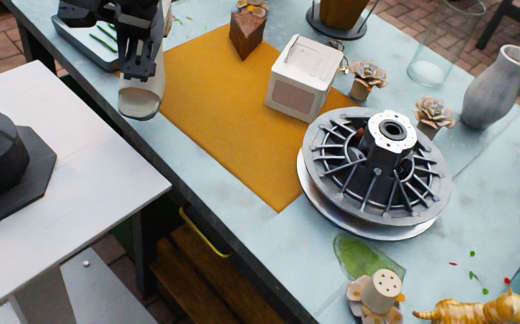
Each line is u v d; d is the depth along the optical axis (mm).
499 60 926
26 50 1274
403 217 759
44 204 733
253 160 850
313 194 808
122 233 1578
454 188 892
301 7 1258
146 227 1261
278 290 710
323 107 988
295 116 944
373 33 1231
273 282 711
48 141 819
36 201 734
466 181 910
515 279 757
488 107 963
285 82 898
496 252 804
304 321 692
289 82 894
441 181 830
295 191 818
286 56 931
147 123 868
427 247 785
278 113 949
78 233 709
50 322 1099
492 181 923
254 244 731
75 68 939
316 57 946
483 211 864
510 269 784
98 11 636
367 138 776
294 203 800
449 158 947
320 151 832
